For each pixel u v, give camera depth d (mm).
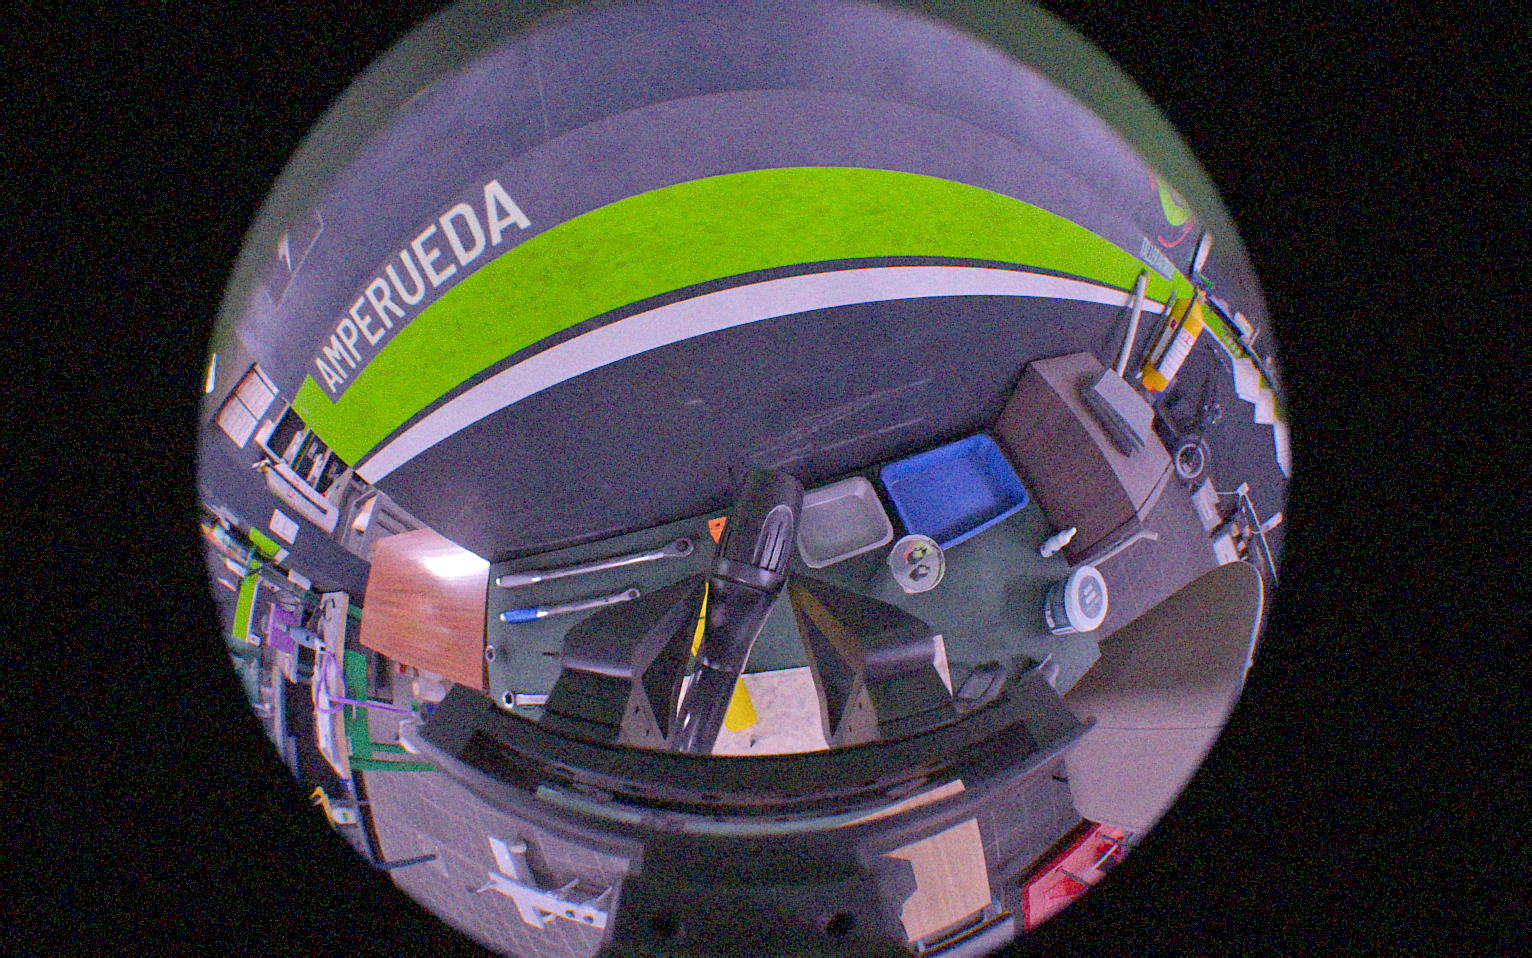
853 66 83
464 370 201
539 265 165
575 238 160
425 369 181
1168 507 819
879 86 95
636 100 95
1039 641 274
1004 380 400
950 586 360
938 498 434
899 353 316
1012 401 434
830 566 408
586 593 425
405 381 177
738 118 118
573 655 59
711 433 353
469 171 88
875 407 383
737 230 187
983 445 452
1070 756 327
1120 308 284
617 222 161
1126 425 232
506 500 351
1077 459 308
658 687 85
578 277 184
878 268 229
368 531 729
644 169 136
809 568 411
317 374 103
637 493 409
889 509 441
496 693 324
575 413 281
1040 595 312
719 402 319
